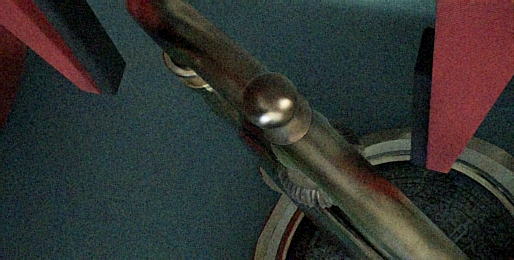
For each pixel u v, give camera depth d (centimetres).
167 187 24.9
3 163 26.0
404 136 23.7
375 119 24.2
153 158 25.2
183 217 24.7
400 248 11.3
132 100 25.6
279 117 10.7
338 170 11.3
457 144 12.1
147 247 24.7
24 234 25.4
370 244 14.4
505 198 21.8
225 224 24.4
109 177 25.3
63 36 12.4
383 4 24.8
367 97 24.3
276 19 25.3
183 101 25.3
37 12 11.8
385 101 24.2
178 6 12.8
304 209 15.5
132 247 24.8
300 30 25.1
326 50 24.8
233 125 20.0
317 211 14.7
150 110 25.5
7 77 25.6
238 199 24.5
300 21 25.1
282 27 25.2
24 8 11.4
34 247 25.3
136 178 25.1
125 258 24.7
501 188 21.9
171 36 12.5
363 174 11.3
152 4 13.1
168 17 12.7
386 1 24.8
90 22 12.8
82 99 25.9
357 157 11.4
